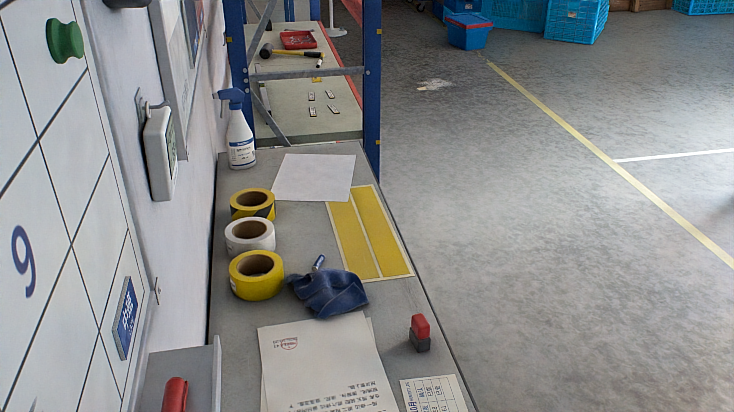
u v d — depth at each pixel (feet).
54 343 1.112
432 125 13.447
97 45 1.579
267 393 3.254
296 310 3.856
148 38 2.720
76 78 1.417
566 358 7.236
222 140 7.016
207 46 6.169
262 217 4.693
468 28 18.006
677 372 7.027
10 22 1.058
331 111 7.592
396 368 3.419
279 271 3.954
